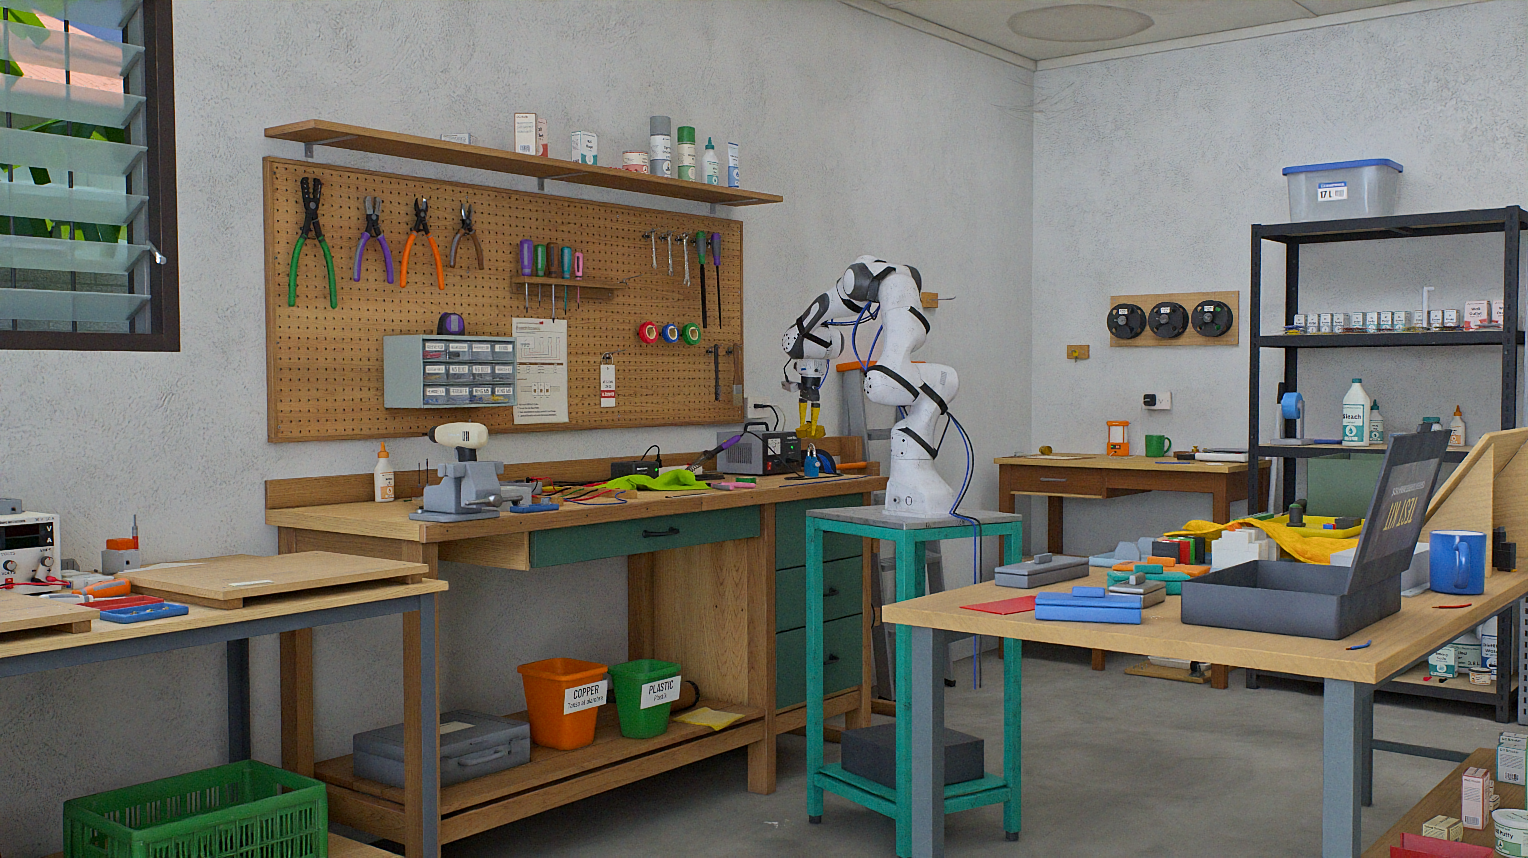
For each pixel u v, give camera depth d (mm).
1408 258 5388
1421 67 5338
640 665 3805
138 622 2377
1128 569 2288
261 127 3327
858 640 4361
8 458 2896
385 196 3578
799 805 3920
